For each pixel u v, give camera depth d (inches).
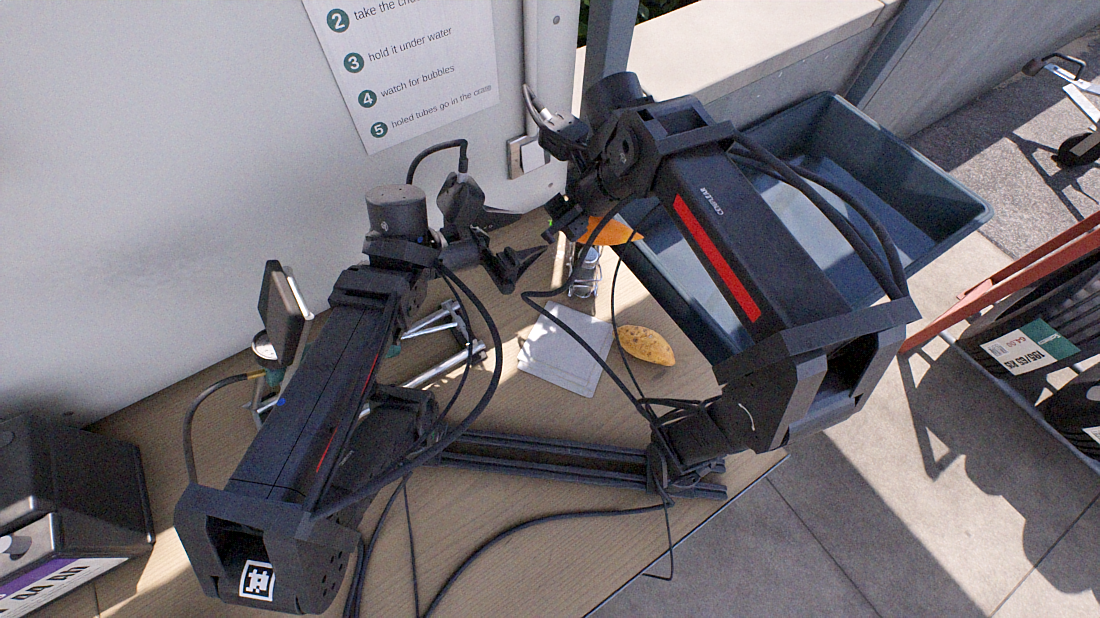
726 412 14.71
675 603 54.68
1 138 16.00
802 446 63.67
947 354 70.68
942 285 76.62
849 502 60.35
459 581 24.94
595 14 25.38
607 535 26.13
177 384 29.84
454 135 26.93
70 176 17.98
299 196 24.31
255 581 12.98
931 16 54.56
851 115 49.92
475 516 26.47
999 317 68.26
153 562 25.10
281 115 20.63
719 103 42.79
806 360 10.87
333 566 14.07
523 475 27.28
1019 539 58.64
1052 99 99.96
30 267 19.70
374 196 18.71
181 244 22.71
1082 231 59.72
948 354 70.68
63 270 20.54
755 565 56.72
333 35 19.22
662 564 56.58
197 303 25.95
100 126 17.29
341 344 15.93
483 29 22.74
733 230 13.02
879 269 11.82
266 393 29.66
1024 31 80.76
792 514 59.54
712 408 16.98
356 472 17.32
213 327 27.97
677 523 26.49
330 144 23.02
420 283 19.29
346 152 23.86
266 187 22.89
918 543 58.21
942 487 61.45
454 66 23.41
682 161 14.36
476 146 28.54
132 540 24.22
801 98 51.66
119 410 28.97
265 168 22.11
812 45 43.66
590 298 33.44
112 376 26.57
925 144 92.60
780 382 11.57
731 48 41.52
